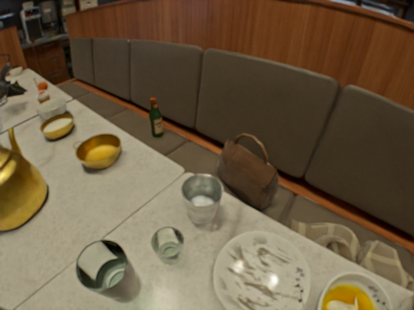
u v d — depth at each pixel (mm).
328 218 678
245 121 844
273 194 678
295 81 653
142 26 983
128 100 1346
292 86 666
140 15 949
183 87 976
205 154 952
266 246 315
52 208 352
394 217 577
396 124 492
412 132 465
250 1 608
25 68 1397
